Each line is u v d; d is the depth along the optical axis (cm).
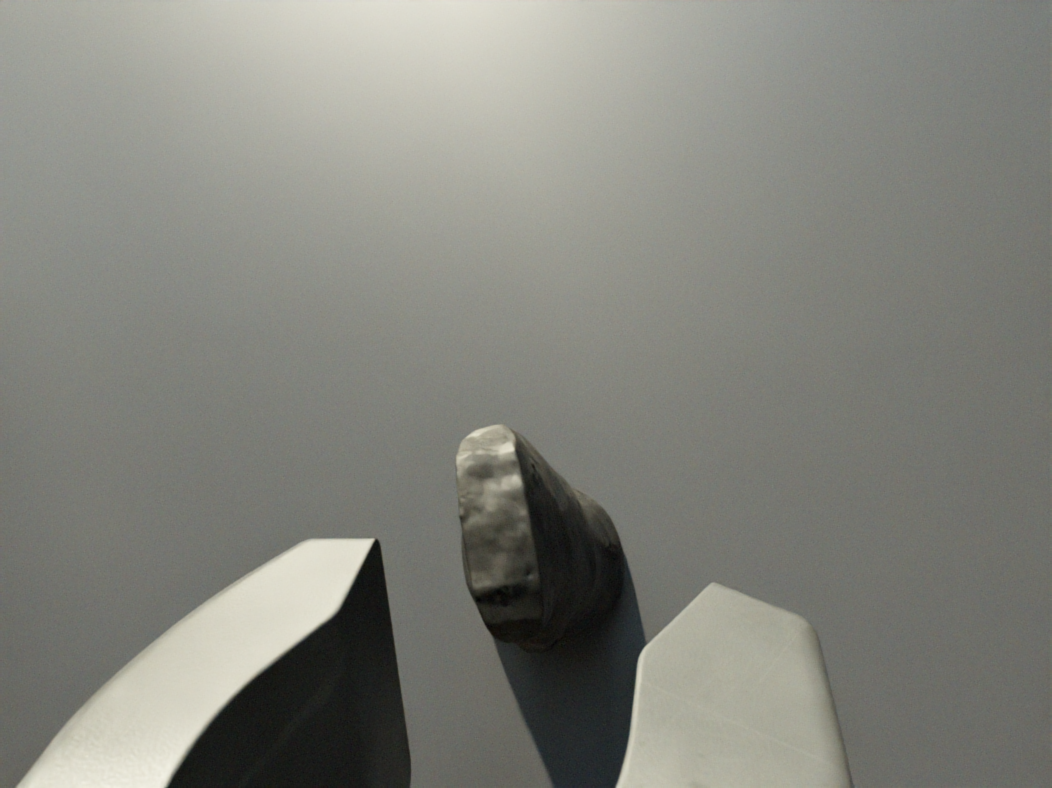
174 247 26.1
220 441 24.3
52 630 23.5
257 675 10.8
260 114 26.9
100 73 28.1
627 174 24.8
